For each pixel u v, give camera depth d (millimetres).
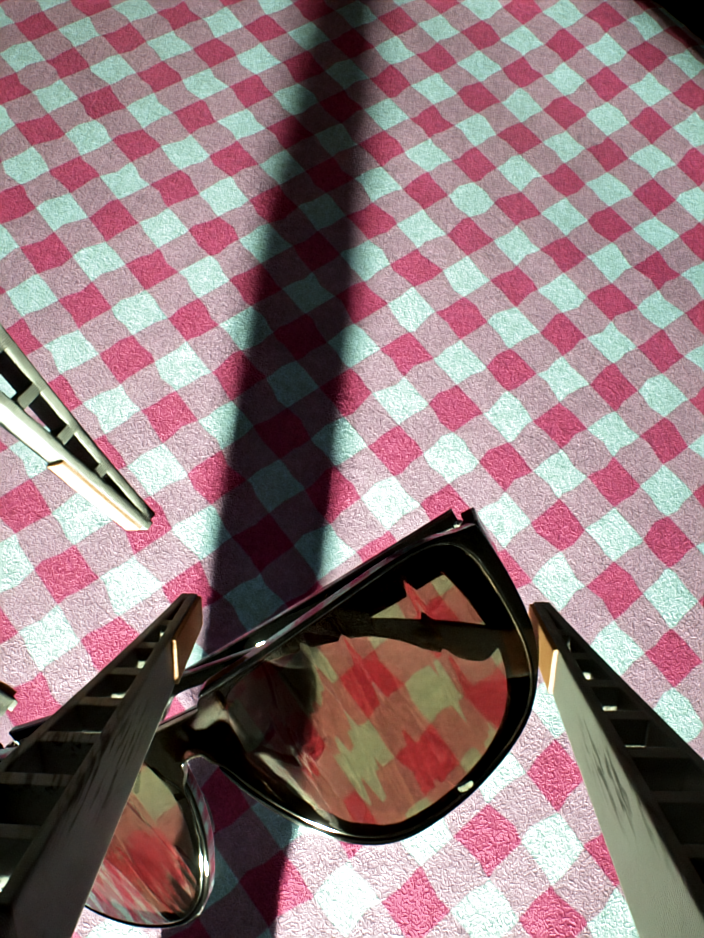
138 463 359
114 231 408
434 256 425
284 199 429
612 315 423
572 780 325
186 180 427
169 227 413
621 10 509
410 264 421
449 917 300
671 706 342
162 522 349
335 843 306
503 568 148
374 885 301
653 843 92
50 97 440
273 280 407
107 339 383
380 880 302
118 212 413
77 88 445
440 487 371
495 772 323
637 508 379
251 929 291
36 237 401
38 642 323
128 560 341
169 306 394
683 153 473
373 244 423
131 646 137
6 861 88
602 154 470
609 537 371
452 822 314
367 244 423
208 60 465
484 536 146
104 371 376
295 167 439
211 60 465
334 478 367
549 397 398
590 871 312
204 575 342
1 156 420
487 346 406
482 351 404
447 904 302
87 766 101
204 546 347
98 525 346
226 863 299
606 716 116
